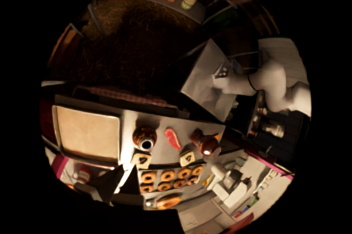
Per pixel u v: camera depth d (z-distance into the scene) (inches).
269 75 8.24
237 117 87.54
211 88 20.49
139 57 40.61
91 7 5.24
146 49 40.82
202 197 28.81
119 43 34.57
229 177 23.85
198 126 17.90
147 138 10.60
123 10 28.17
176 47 46.49
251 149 34.98
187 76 18.27
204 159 21.82
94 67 32.58
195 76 18.08
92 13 7.55
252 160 37.35
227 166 27.25
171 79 50.10
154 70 45.28
